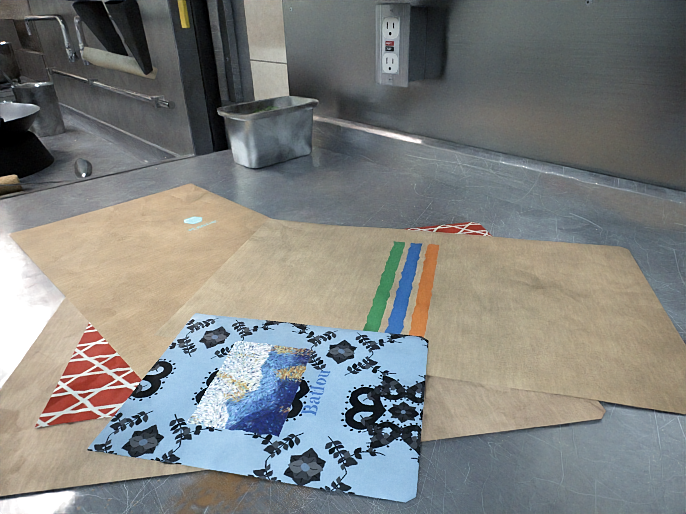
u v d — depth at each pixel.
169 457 0.308
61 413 0.345
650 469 0.294
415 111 0.796
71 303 0.479
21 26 2.692
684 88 0.511
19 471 0.304
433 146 0.761
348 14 0.837
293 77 1.012
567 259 0.530
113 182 0.820
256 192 0.755
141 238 0.611
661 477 0.289
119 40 0.722
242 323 0.430
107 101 1.760
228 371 0.378
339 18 0.857
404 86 0.734
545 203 0.648
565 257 0.534
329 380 0.366
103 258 0.564
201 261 0.546
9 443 0.325
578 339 0.403
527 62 0.628
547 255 0.540
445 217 0.646
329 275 0.506
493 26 0.647
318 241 0.582
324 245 0.571
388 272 0.508
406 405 0.342
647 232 0.562
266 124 0.836
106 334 0.426
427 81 0.758
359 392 0.355
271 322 0.430
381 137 0.840
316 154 0.937
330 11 0.868
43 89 1.621
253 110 0.906
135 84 1.492
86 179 1.166
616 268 0.509
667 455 0.303
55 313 0.464
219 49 1.165
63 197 0.761
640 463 0.298
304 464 0.301
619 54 0.546
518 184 0.669
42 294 0.499
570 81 0.596
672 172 0.545
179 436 0.324
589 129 0.597
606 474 0.292
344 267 0.520
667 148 0.541
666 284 0.481
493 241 0.571
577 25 0.569
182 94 1.261
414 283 0.489
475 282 0.487
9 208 0.725
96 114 1.922
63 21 1.716
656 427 0.323
